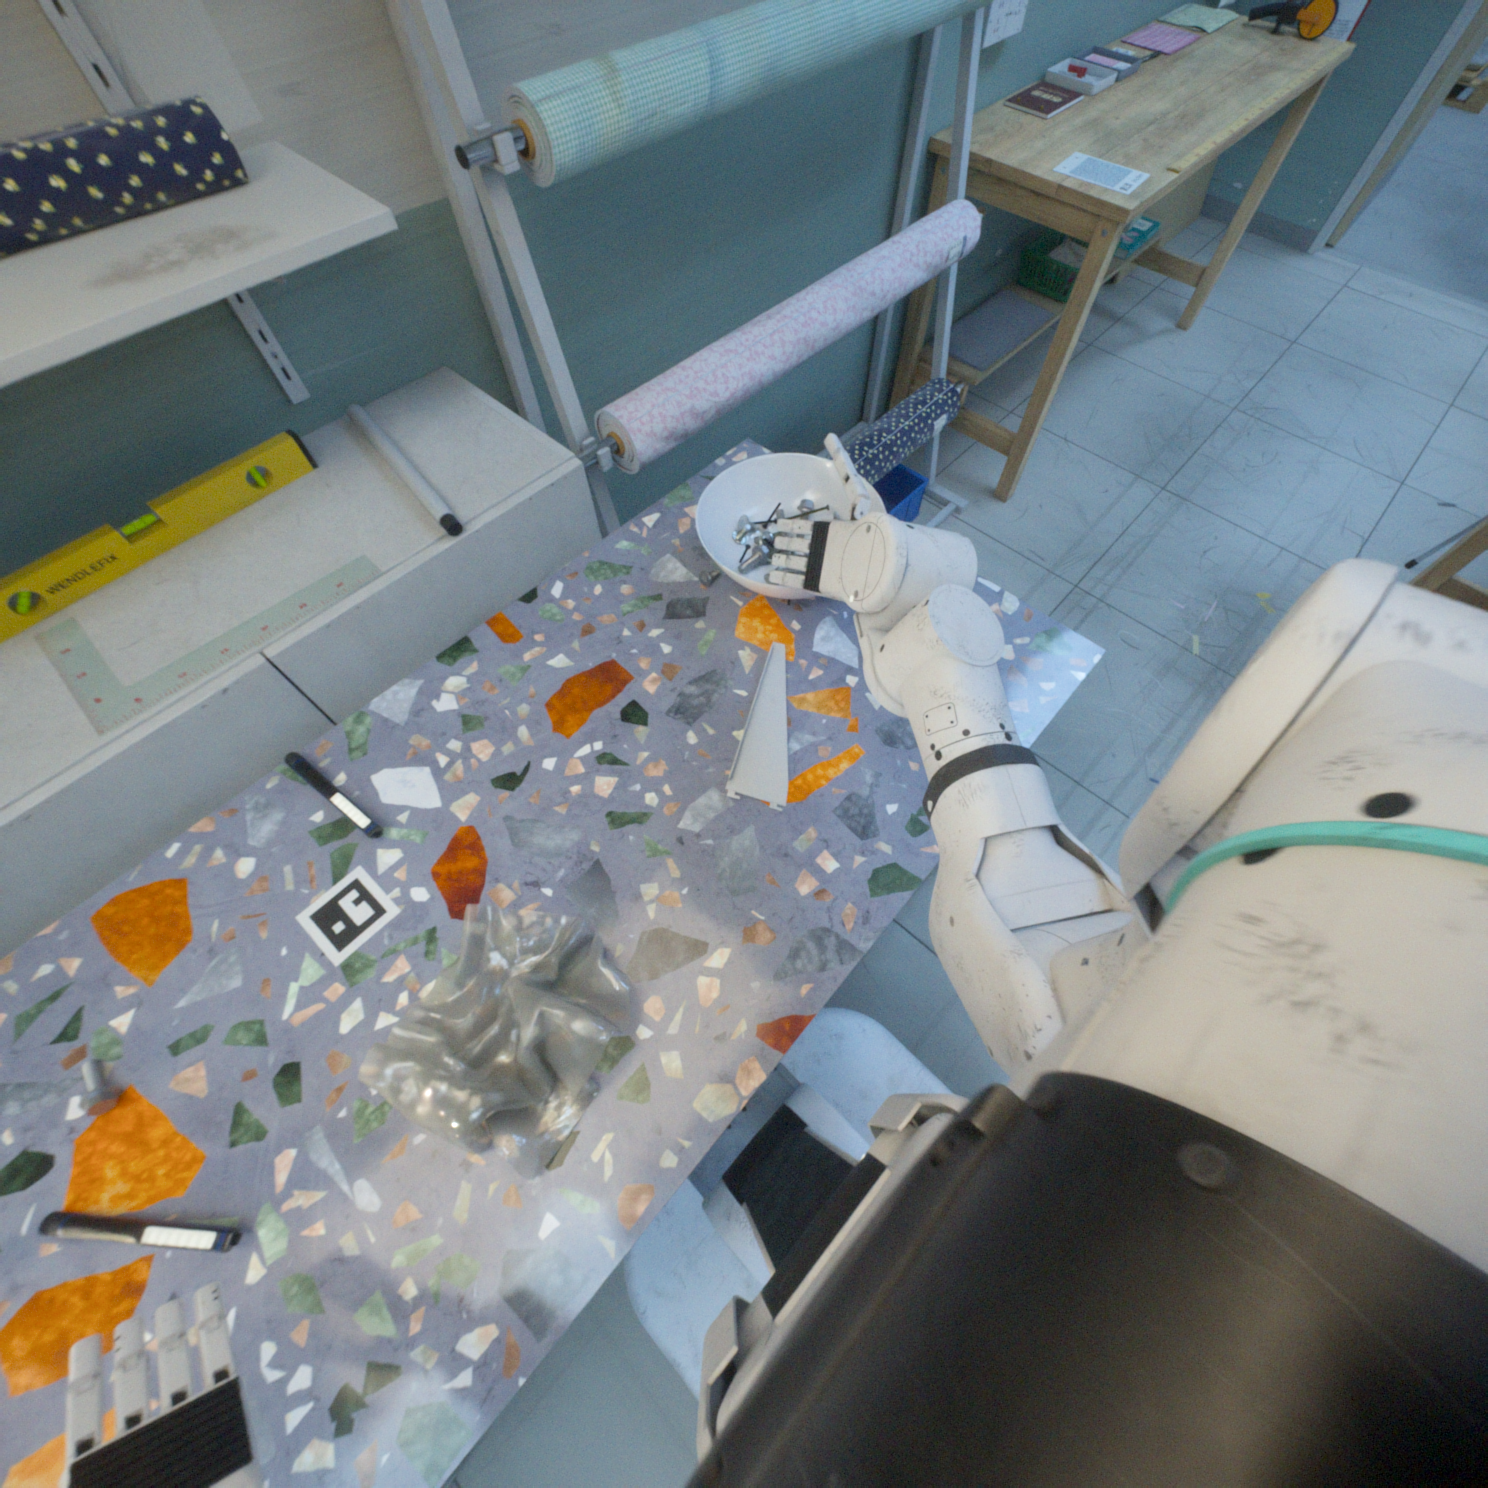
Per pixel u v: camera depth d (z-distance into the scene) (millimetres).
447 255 1000
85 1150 584
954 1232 110
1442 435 2427
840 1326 120
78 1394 402
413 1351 523
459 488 948
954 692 507
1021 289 2288
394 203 913
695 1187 952
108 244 657
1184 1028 113
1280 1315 76
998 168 1588
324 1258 550
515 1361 521
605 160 914
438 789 760
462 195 932
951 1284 101
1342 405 2502
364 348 990
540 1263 552
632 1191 577
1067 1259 91
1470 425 2460
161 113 654
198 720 782
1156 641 1930
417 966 665
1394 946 104
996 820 468
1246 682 191
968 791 479
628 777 772
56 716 753
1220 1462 70
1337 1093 93
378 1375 516
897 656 549
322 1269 547
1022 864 462
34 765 722
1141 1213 90
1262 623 1972
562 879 711
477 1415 506
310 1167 581
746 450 1060
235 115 754
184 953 667
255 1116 599
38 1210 562
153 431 865
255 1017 639
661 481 1656
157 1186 572
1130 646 1919
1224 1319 78
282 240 668
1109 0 1867
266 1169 580
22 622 804
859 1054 1031
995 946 411
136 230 671
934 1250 111
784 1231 564
